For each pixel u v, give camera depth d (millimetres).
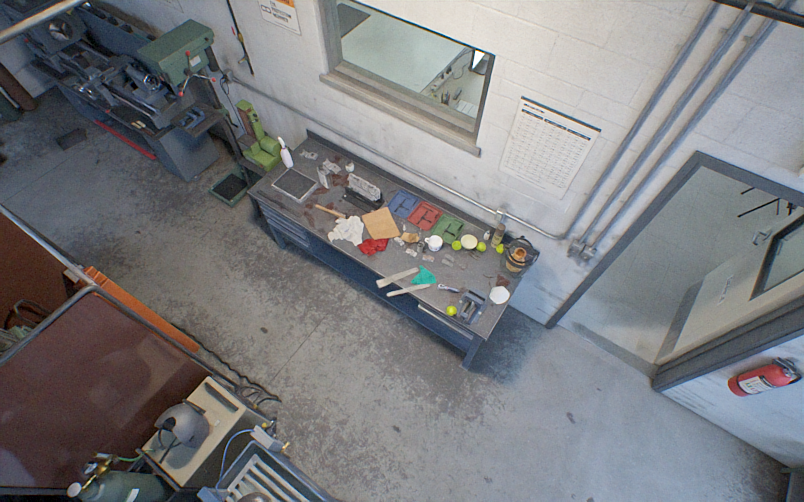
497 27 1939
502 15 1884
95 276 1885
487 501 2997
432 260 2986
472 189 2897
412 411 3312
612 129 1977
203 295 3826
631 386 3418
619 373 3472
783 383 2357
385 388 3403
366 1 2261
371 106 2877
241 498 2165
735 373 2711
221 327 3668
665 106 1764
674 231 4211
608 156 2094
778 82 1484
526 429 3246
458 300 2849
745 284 2836
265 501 2153
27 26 1271
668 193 2037
